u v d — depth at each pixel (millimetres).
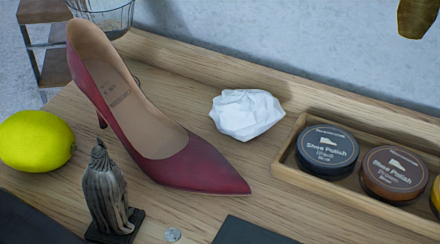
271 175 609
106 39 600
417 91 622
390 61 614
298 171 584
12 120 582
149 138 621
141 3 749
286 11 640
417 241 540
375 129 642
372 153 591
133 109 624
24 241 495
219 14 693
